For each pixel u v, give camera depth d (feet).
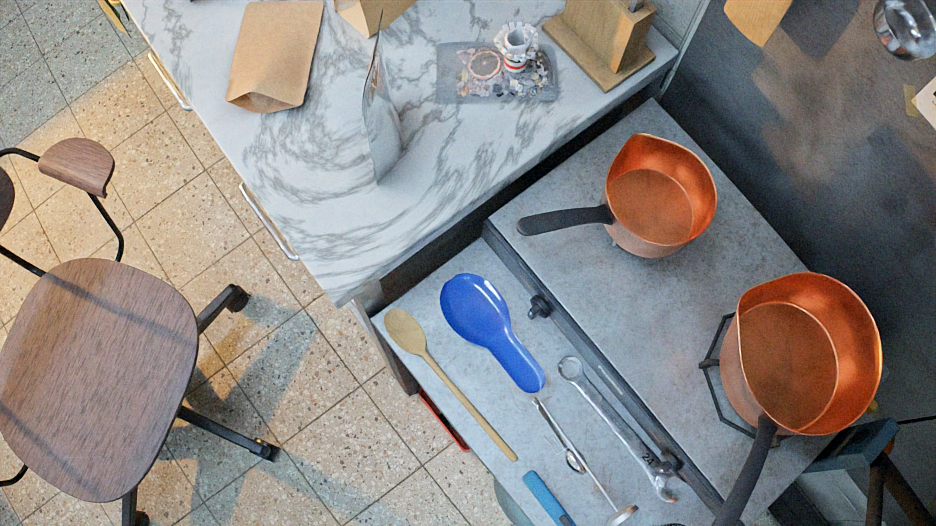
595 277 3.501
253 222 6.351
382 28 3.616
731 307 3.470
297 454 5.739
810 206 3.528
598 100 3.528
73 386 4.268
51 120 6.648
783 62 3.061
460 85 3.511
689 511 3.422
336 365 5.978
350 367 5.977
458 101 3.504
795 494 5.542
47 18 7.058
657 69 3.618
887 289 3.338
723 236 3.585
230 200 6.413
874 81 2.644
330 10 3.663
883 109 2.692
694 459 3.235
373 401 5.900
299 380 5.930
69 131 6.610
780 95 3.220
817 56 2.850
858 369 3.053
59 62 6.870
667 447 3.320
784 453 3.245
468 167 3.395
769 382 3.208
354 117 3.464
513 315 3.720
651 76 3.648
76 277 4.479
